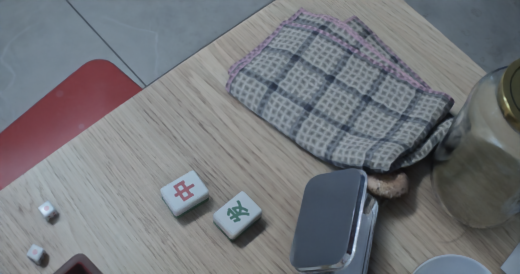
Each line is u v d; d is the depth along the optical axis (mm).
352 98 736
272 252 677
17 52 1634
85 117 1054
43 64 1623
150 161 712
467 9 1788
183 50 1666
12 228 669
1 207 678
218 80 762
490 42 1743
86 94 1072
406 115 729
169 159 715
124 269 659
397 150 682
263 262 672
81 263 565
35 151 1022
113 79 1087
